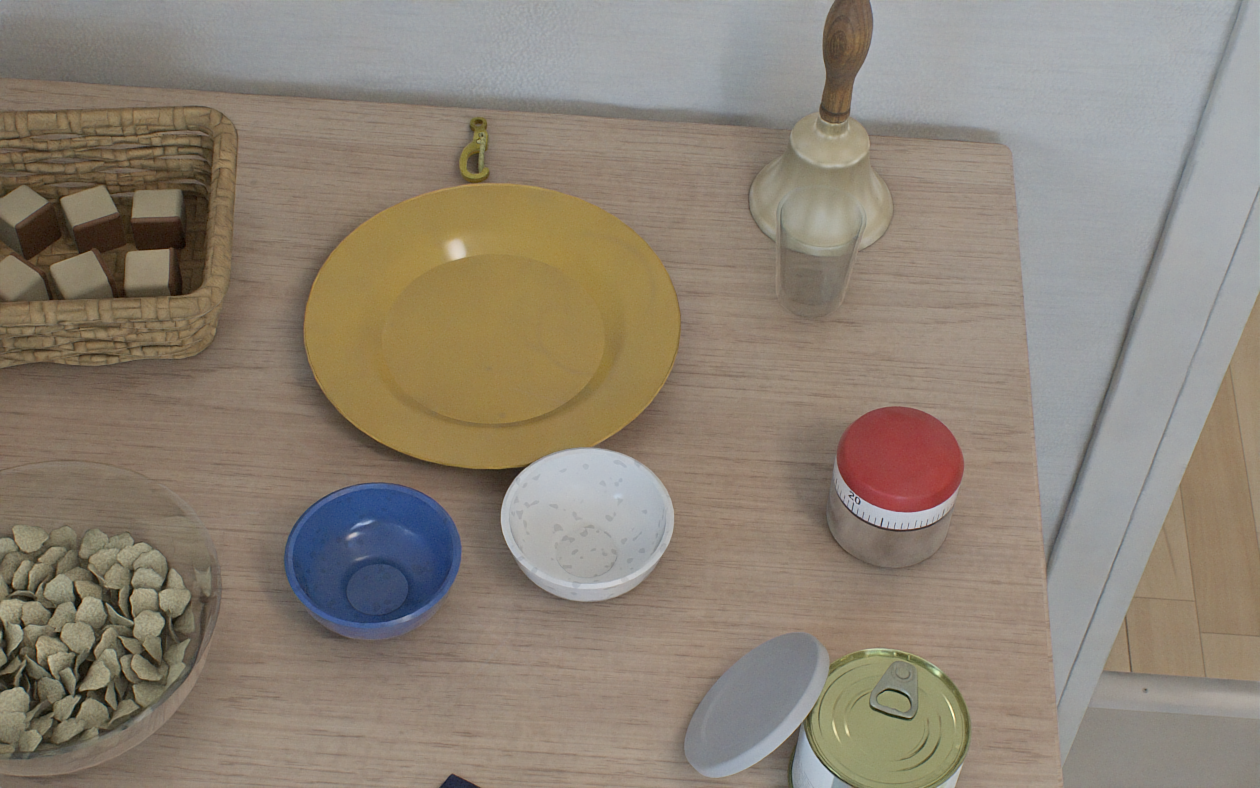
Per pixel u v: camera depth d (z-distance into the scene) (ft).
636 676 3.171
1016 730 3.134
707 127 3.938
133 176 3.698
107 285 3.498
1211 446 6.628
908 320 3.647
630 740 3.101
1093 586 5.141
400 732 3.096
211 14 3.886
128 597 3.160
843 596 3.276
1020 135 4.006
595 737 3.102
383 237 3.651
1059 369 4.556
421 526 3.256
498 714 3.121
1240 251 4.160
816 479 3.420
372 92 4.020
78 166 3.675
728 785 3.059
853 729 2.924
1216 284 4.241
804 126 3.681
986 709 3.155
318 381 3.428
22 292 3.480
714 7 3.798
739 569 3.302
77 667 3.049
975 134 4.011
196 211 3.724
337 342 3.497
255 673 3.152
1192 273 4.219
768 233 3.756
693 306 3.651
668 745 3.098
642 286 3.600
